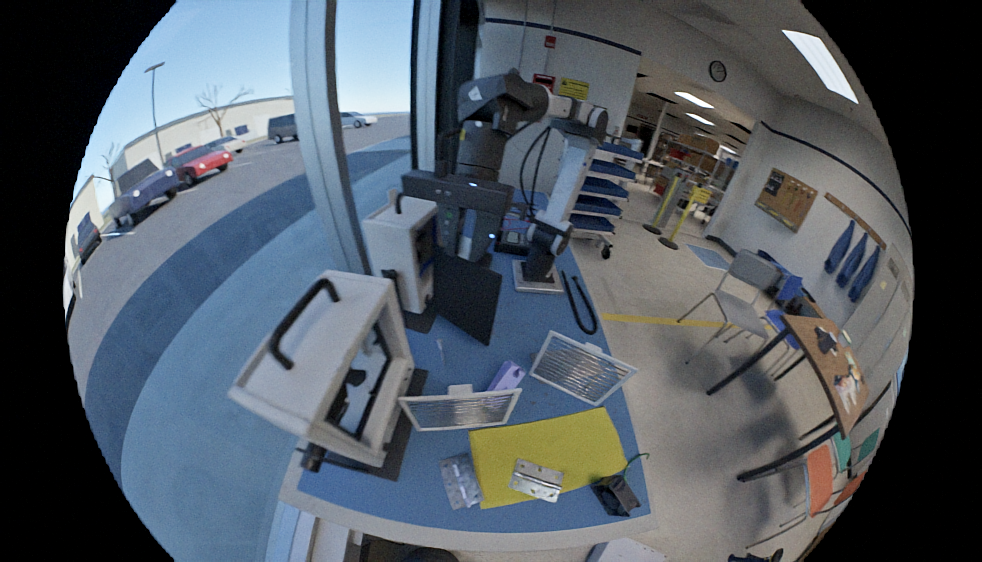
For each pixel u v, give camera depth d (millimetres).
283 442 757
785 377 1164
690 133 8738
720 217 3038
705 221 4333
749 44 939
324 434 135
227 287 1407
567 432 343
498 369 431
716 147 3237
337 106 428
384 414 263
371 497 239
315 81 354
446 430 334
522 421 357
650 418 1035
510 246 727
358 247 679
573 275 693
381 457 244
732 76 1579
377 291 224
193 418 635
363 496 237
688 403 1092
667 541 529
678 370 1280
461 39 1499
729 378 991
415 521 224
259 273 1590
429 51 947
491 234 304
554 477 282
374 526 209
